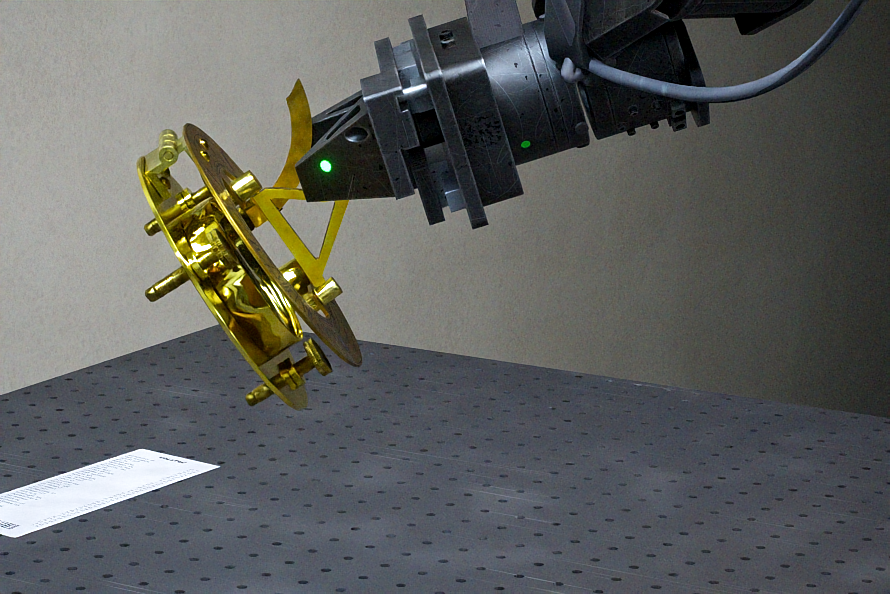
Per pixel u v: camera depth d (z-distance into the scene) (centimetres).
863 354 368.1
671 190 292.3
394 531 139.9
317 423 164.2
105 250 190.6
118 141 190.3
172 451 156.3
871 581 132.8
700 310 305.8
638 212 284.2
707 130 300.2
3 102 177.1
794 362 340.3
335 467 153.3
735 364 319.4
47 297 184.7
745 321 320.7
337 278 223.5
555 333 267.8
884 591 130.9
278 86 210.3
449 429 163.4
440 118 91.6
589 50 92.9
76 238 187.0
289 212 214.5
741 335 320.0
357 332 228.2
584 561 135.0
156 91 194.1
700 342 307.2
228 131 204.1
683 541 139.2
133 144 192.2
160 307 198.4
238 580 130.4
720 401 172.9
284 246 214.5
